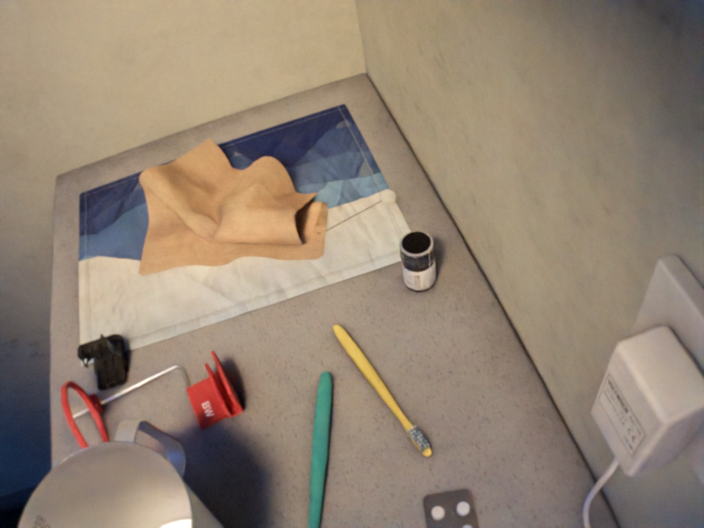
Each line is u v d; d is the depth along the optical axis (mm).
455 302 559
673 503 329
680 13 205
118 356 552
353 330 558
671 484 326
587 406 423
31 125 719
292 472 484
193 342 577
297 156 715
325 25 743
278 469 487
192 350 572
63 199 741
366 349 544
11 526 1375
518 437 472
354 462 481
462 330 540
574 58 291
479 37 399
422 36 520
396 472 471
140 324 599
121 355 568
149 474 408
